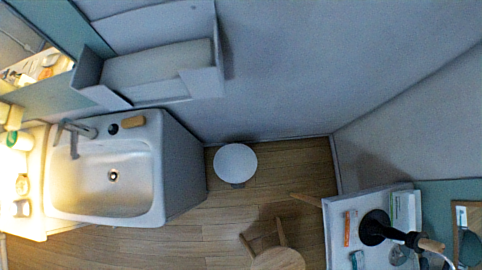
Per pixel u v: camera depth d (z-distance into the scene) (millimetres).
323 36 343
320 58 425
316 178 1346
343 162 1242
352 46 372
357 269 514
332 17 287
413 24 273
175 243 1210
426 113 534
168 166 619
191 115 753
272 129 1109
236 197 1313
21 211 460
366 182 969
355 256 529
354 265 519
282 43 366
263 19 296
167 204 556
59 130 413
